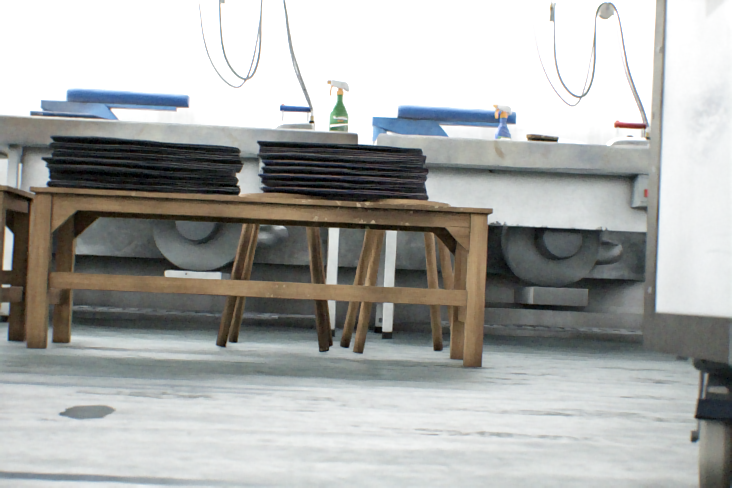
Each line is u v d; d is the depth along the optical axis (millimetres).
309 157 3998
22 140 5013
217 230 5374
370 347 4339
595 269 5977
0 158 5748
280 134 5067
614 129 6249
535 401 2444
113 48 6145
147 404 2053
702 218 1284
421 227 3838
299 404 2170
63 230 3772
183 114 6150
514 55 6238
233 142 5053
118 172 3512
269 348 3976
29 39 6127
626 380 3191
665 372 3621
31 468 1329
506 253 5567
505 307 5784
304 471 1395
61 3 6141
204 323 5990
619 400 2556
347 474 1387
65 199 3447
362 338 3907
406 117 5924
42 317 3429
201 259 5442
